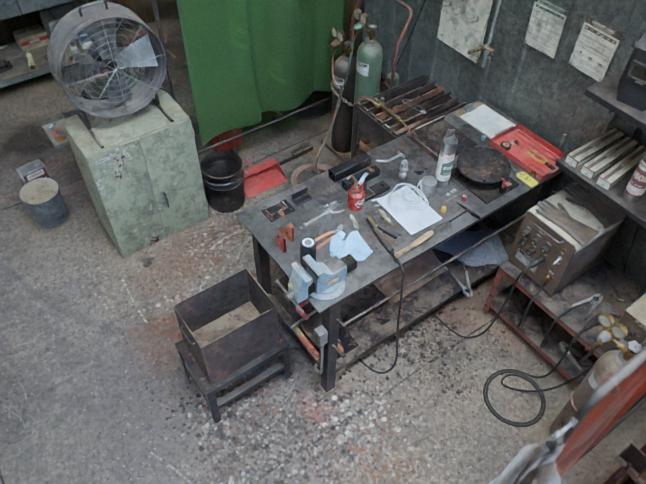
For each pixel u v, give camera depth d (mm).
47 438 3200
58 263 3994
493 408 3358
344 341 3401
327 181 3265
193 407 3335
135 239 3967
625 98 2561
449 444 3227
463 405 3379
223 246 4125
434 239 3000
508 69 3593
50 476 3068
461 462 3163
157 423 3269
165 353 3559
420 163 3381
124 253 4016
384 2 4265
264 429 3260
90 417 3283
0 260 4000
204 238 4170
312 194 3195
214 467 3117
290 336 3656
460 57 3872
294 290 2636
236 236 4189
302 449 3191
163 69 3436
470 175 3182
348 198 3083
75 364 3497
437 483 3088
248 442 3210
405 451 3196
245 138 4904
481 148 3333
